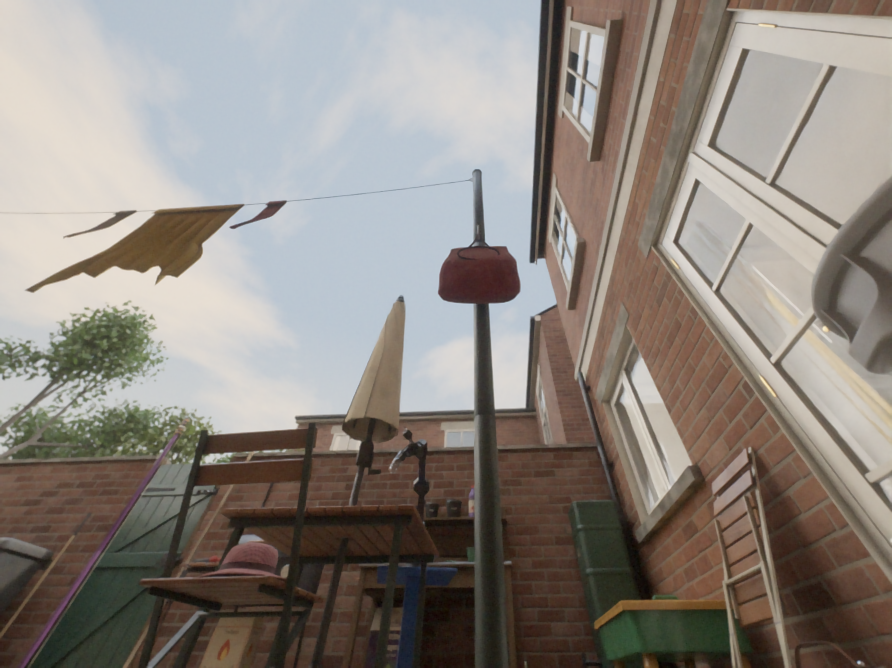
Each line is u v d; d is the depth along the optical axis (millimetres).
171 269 1242
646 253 2324
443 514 3151
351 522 1357
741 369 1514
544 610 2639
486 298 953
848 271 517
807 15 1152
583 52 3430
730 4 1453
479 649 474
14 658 2637
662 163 2056
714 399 1705
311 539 1594
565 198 4541
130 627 2746
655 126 2129
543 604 2665
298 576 1731
